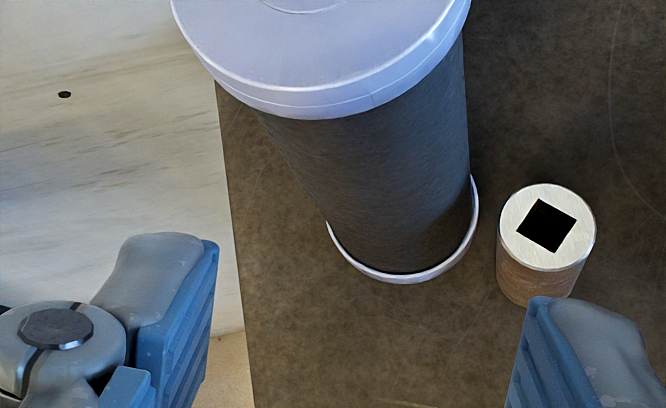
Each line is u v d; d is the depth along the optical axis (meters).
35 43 0.424
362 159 0.204
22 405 0.079
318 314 0.343
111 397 0.080
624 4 0.355
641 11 0.352
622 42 0.349
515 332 0.320
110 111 0.506
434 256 0.314
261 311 0.350
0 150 0.539
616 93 0.342
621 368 0.095
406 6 0.158
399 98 0.178
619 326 0.104
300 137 0.195
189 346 0.103
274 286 0.352
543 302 0.110
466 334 0.325
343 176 0.216
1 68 0.443
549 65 0.354
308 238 0.355
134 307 0.095
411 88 0.177
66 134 0.529
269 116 0.191
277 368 0.339
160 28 0.425
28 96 0.476
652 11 0.350
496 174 0.343
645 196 0.325
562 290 0.290
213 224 0.744
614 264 0.320
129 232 0.735
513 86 0.355
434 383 0.322
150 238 0.113
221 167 0.616
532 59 0.357
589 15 0.357
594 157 0.336
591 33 0.354
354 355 0.333
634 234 0.322
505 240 0.261
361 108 0.168
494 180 0.343
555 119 0.345
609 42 0.350
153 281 0.101
